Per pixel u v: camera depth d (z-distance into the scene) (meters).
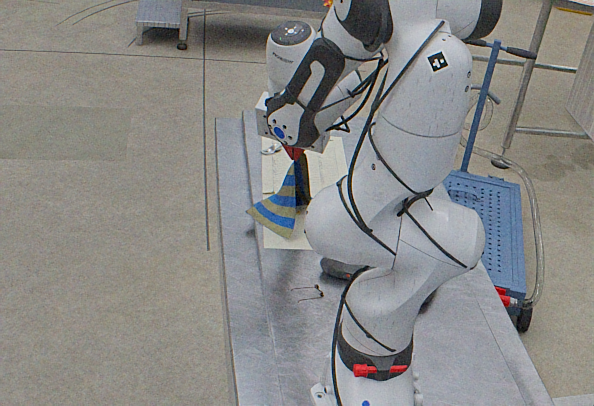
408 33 0.849
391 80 0.865
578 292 3.168
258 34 4.318
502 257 2.883
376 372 1.098
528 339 2.818
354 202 0.929
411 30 0.850
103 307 2.233
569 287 3.177
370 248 0.983
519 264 2.871
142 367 2.106
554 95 4.906
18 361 1.941
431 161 0.915
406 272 1.027
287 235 1.468
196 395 2.100
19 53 3.307
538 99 4.764
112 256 2.430
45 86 3.143
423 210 1.008
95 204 2.614
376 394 1.105
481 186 3.273
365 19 0.825
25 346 1.993
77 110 3.070
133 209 2.668
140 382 2.059
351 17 0.828
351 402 1.096
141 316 2.264
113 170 2.815
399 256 1.001
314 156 1.760
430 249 1.006
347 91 1.194
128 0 4.196
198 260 2.570
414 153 0.899
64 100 3.101
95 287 2.288
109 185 2.731
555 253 3.356
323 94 1.068
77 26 3.724
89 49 3.555
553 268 3.255
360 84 1.190
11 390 1.856
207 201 2.859
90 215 2.555
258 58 4.047
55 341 2.053
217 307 2.419
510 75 4.963
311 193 1.632
